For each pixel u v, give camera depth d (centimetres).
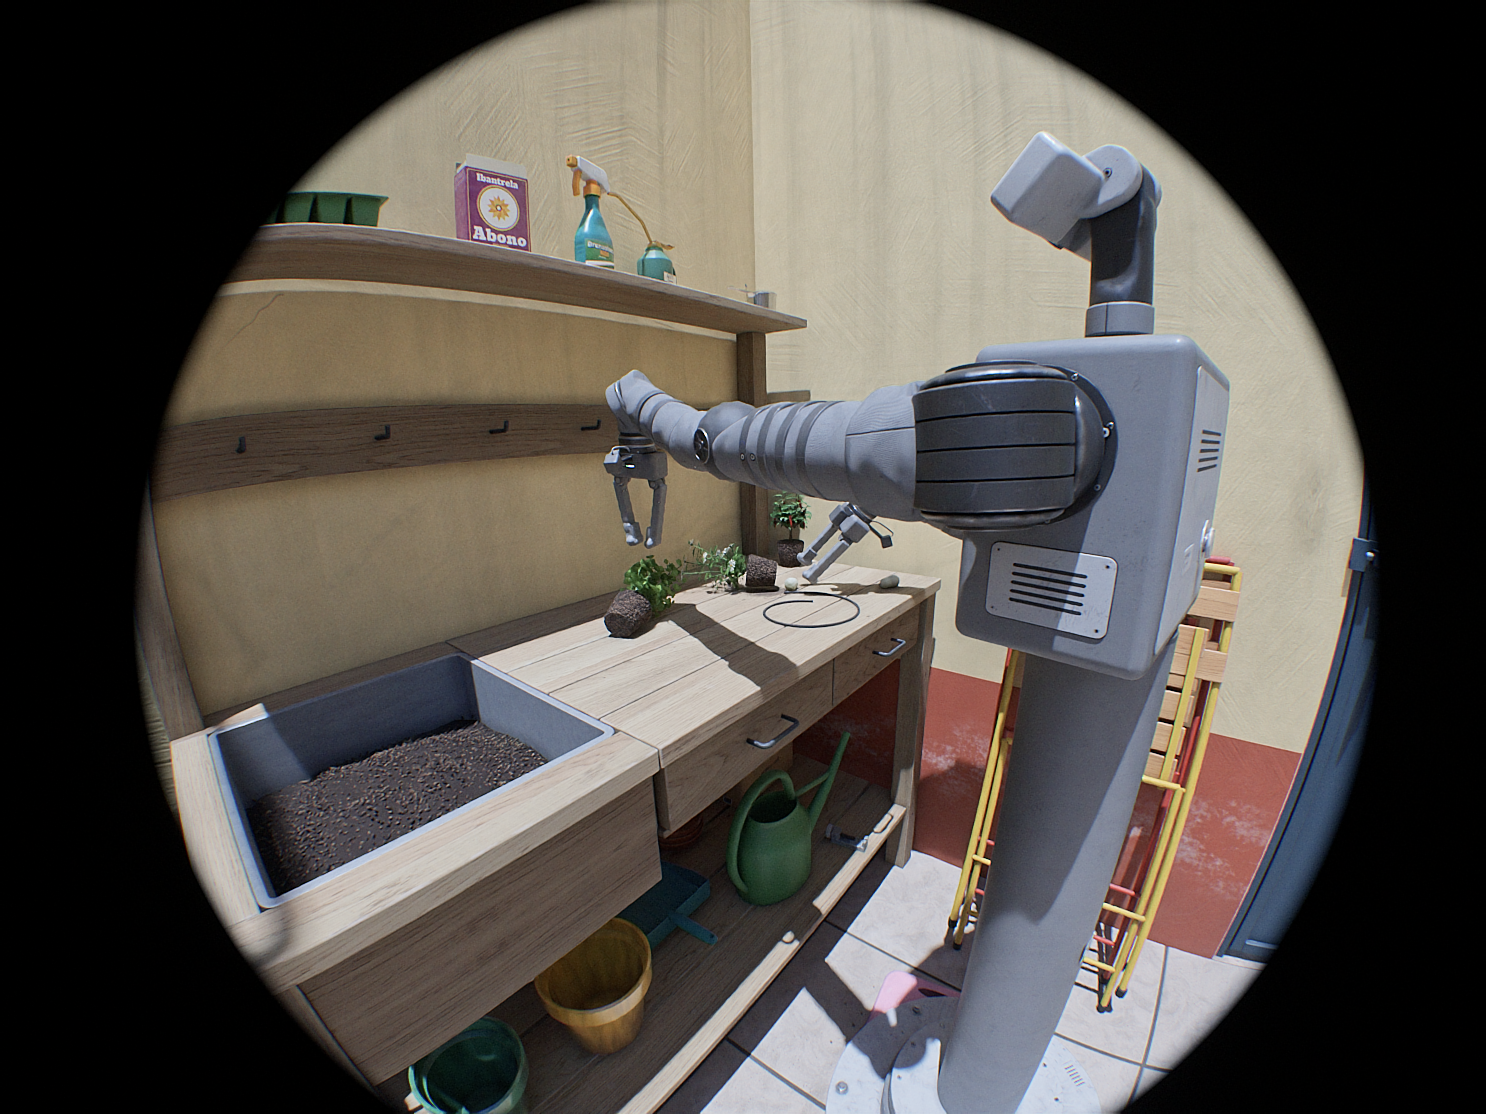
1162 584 39.3
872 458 40.8
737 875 113.4
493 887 49.7
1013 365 33.1
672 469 136.3
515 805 52.6
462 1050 75.2
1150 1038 97.8
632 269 115.9
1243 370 88.4
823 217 131.3
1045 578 45.3
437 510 93.2
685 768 70.0
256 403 68.0
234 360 64.1
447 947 46.4
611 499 123.1
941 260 117.4
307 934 35.6
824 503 153.0
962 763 146.3
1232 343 88.3
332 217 57.8
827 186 128.3
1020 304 110.2
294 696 75.0
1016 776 61.9
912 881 151.1
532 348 101.6
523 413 99.8
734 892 122.4
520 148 90.1
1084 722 53.3
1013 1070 70.0
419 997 44.4
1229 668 102.1
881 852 162.8
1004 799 65.5
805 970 124.8
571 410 107.8
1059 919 60.3
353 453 78.2
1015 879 62.9
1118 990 102.5
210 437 61.9
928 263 119.4
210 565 66.8
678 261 125.6
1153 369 35.8
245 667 72.5
